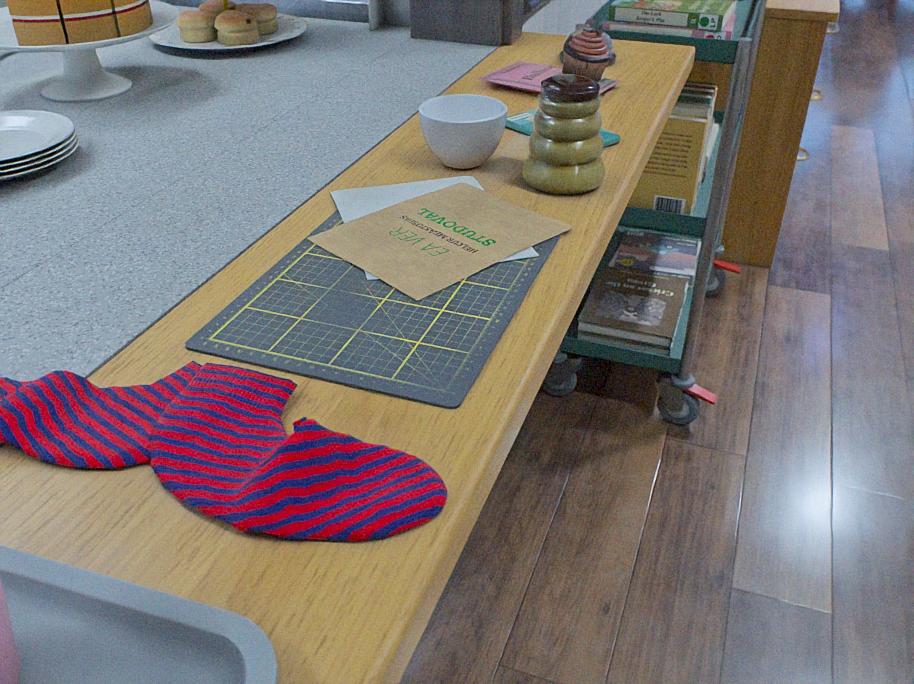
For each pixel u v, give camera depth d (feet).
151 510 1.623
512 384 1.963
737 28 5.555
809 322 7.750
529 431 6.447
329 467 1.624
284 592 1.459
